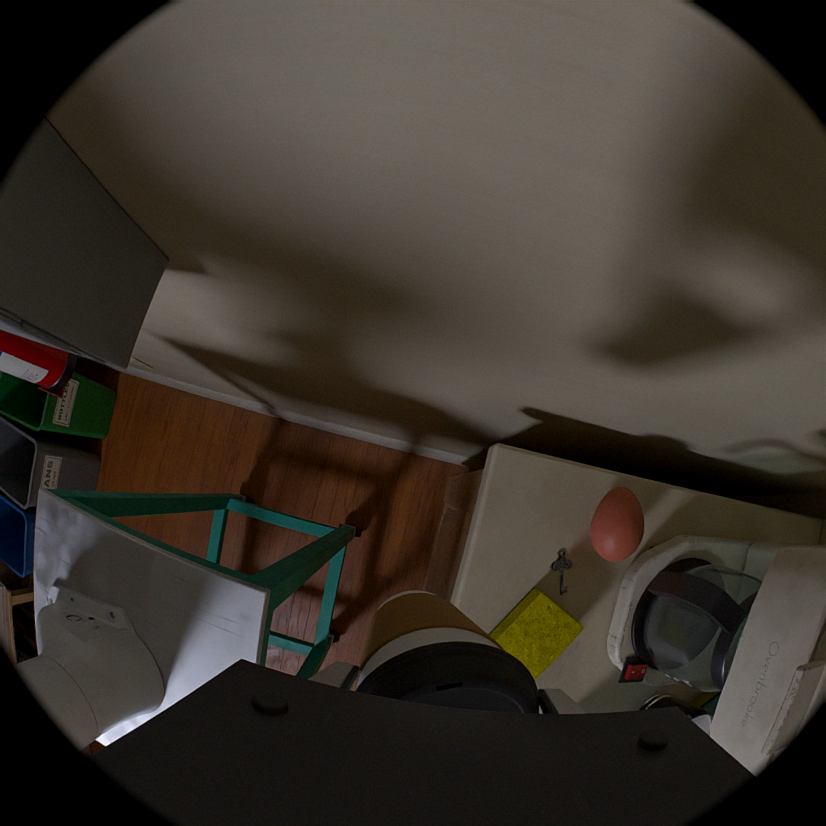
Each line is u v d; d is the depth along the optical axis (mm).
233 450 1326
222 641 405
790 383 227
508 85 104
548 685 419
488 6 75
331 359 504
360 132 139
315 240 233
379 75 109
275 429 1345
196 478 1303
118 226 215
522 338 307
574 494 457
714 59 64
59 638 300
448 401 575
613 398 383
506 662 123
